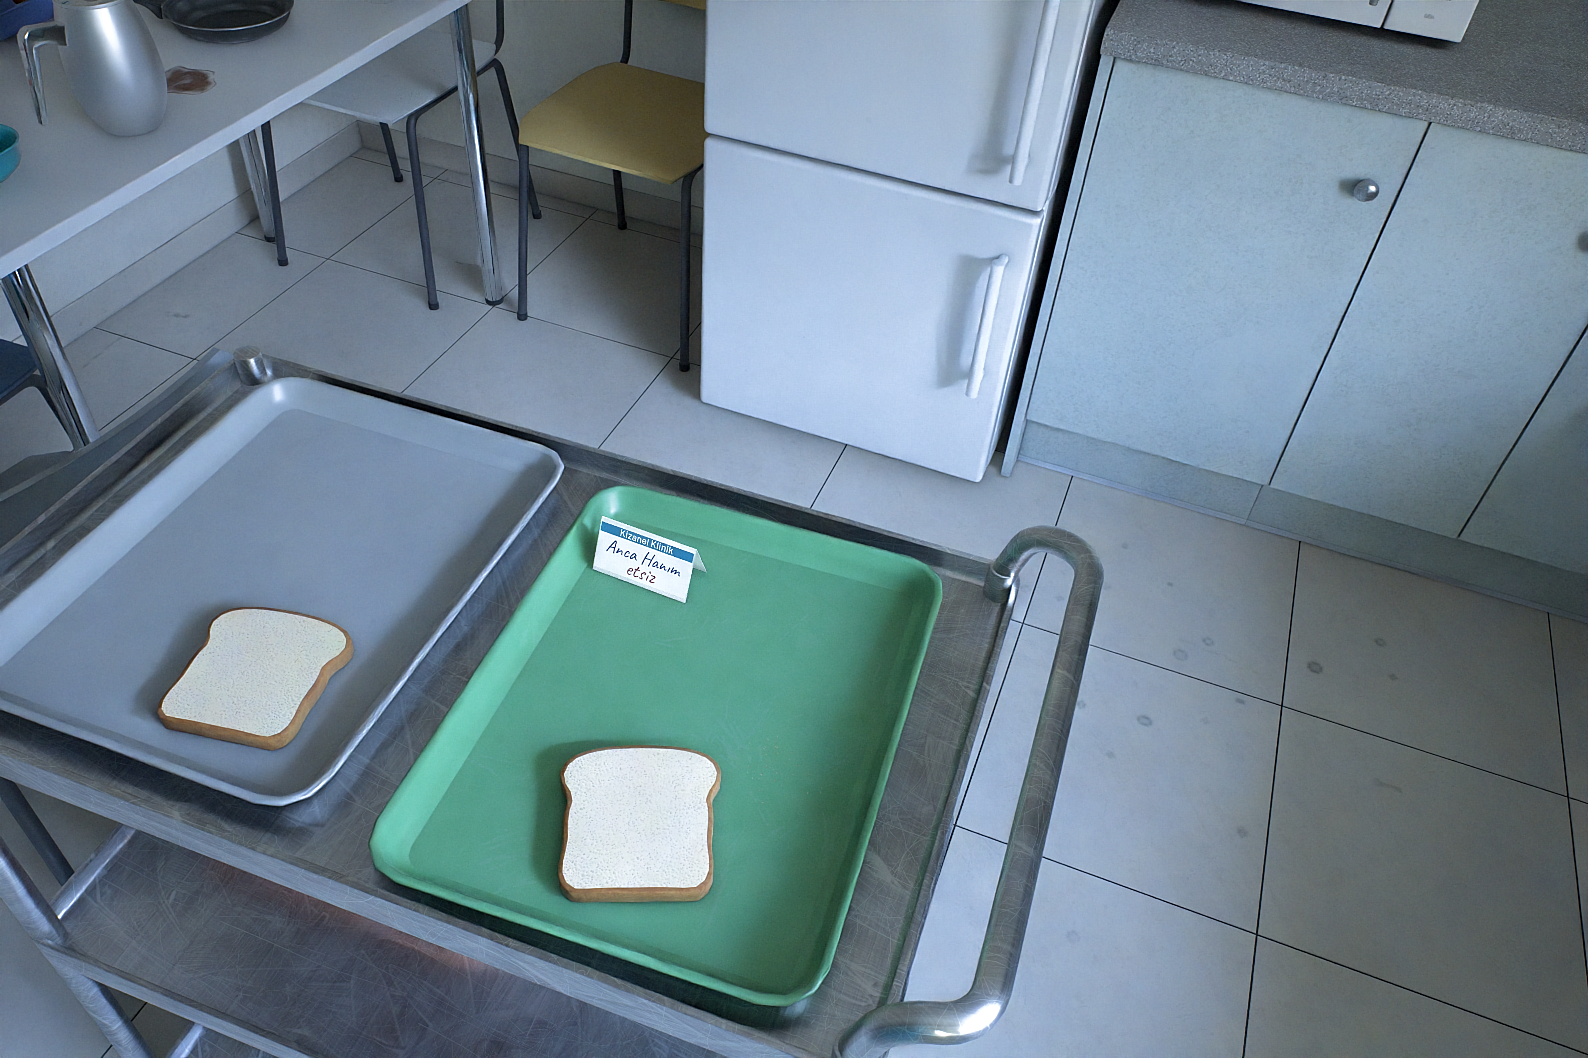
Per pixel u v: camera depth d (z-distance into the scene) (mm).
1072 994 1644
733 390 2422
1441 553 2248
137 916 1120
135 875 1150
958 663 946
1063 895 1753
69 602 933
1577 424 1935
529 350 2642
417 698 889
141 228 2656
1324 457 2139
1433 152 1761
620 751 846
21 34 1573
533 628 936
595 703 894
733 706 899
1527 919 1770
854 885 774
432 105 2527
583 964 749
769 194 2105
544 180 3113
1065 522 2340
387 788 832
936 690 925
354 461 1072
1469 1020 1652
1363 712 2038
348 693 887
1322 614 2201
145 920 1118
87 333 2590
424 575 977
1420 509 2134
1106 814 1859
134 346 2567
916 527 2304
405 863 788
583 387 2558
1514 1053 1621
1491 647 2166
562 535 1023
